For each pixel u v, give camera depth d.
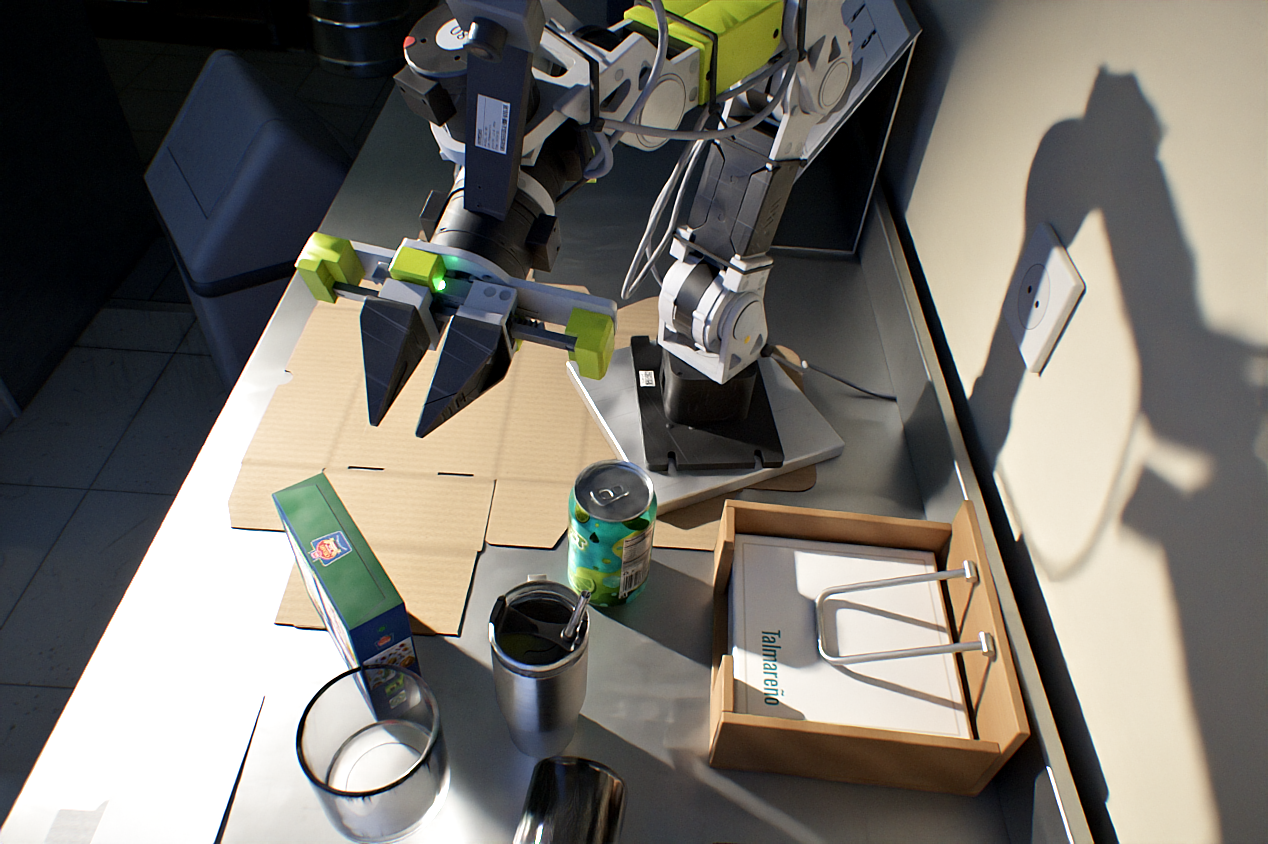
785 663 0.625
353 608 0.536
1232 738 0.437
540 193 0.467
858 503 0.794
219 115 1.418
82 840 0.551
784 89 0.534
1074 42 0.646
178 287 2.367
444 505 0.759
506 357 0.443
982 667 0.604
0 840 0.550
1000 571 0.651
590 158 0.502
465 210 0.449
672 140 1.262
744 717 0.566
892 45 0.912
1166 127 0.526
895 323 0.914
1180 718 0.477
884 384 0.913
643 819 0.584
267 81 1.520
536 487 0.781
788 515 0.693
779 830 0.585
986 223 0.783
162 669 0.638
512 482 0.783
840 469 0.823
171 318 2.274
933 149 0.936
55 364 2.110
